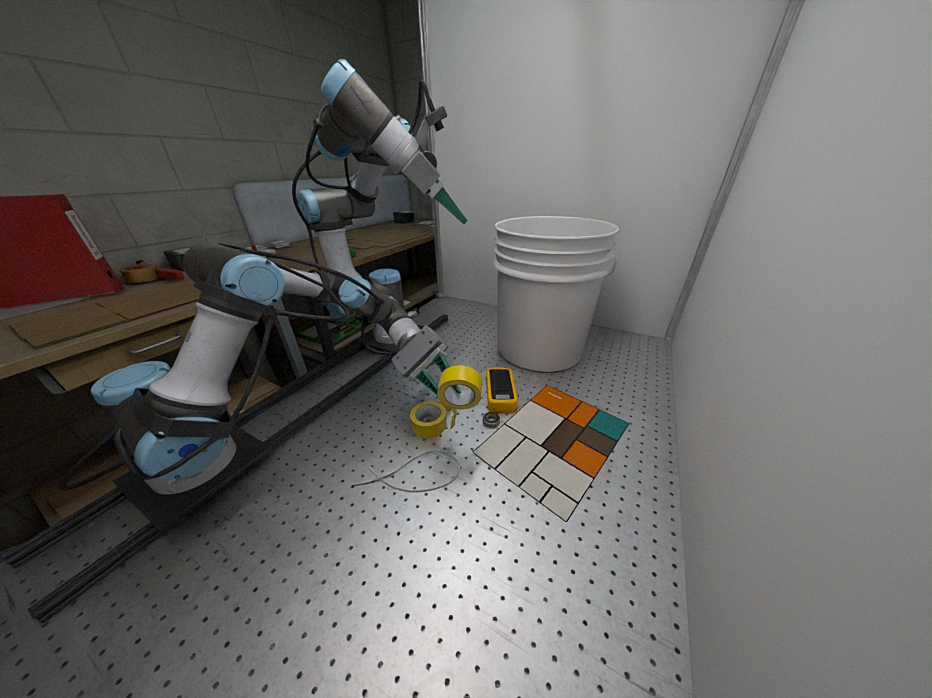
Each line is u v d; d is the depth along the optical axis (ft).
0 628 1.275
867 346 0.745
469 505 1.707
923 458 0.558
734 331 1.593
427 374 1.976
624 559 1.465
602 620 1.271
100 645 1.225
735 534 1.090
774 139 1.762
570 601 1.327
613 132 2.676
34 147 3.364
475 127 3.182
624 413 2.313
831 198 1.055
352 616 1.293
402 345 2.032
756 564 0.936
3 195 3.273
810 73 1.508
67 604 1.337
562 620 1.273
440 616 1.289
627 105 2.551
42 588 1.395
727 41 2.151
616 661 1.166
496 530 1.588
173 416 1.297
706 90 2.305
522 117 2.944
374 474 1.886
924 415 0.576
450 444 2.080
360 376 2.671
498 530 1.588
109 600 1.353
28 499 3.930
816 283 1.012
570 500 1.722
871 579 0.592
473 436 2.138
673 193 2.677
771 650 0.789
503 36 2.724
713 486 1.360
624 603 1.319
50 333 2.701
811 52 1.565
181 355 1.345
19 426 3.729
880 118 0.916
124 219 4.069
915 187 0.730
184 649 1.212
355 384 2.588
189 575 1.432
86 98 3.581
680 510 1.666
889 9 1.015
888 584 0.560
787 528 0.847
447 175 3.566
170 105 4.184
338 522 1.635
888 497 0.601
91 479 1.606
